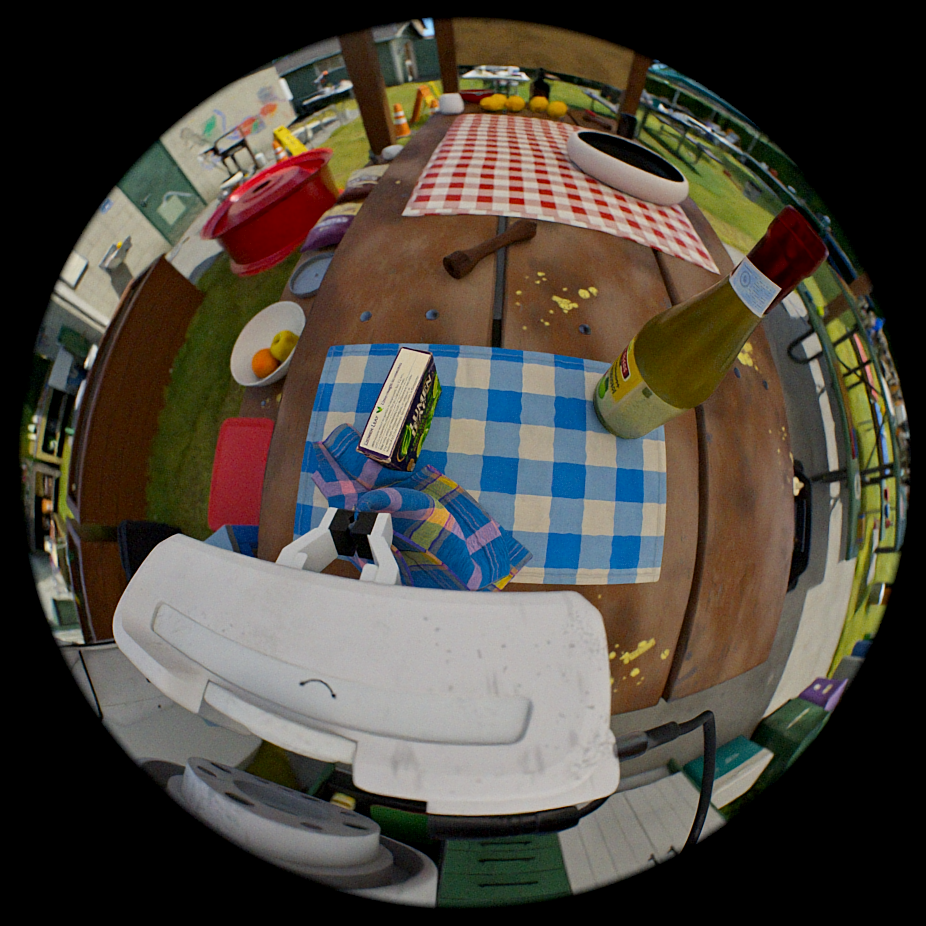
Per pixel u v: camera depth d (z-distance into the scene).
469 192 0.349
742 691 0.754
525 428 0.279
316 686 0.064
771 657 0.767
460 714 0.062
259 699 0.052
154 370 1.041
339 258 0.335
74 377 1.174
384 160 0.853
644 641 0.238
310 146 1.847
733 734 0.673
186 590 0.075
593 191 0.349
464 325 0.303
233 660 0.062
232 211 0.964
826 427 0.969
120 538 0.601
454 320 0.304
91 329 0.942
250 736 0.787
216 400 1.149
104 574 0.625
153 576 0.072
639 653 0.235
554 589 0.255
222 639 0.067
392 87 2.929
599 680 0.067
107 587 0.624
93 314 0.848
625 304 0.302
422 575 0.208
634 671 0.232
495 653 0.077
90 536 0.603
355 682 0.067
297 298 0.696
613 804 0.526
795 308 1.151
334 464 0.247
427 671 0.072
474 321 0.303
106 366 0.634
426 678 0.070
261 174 1.064
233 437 0.555
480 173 0.363
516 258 0.319
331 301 0.320
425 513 0.217
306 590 0.090
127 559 0.598
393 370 0.217
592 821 0.450
